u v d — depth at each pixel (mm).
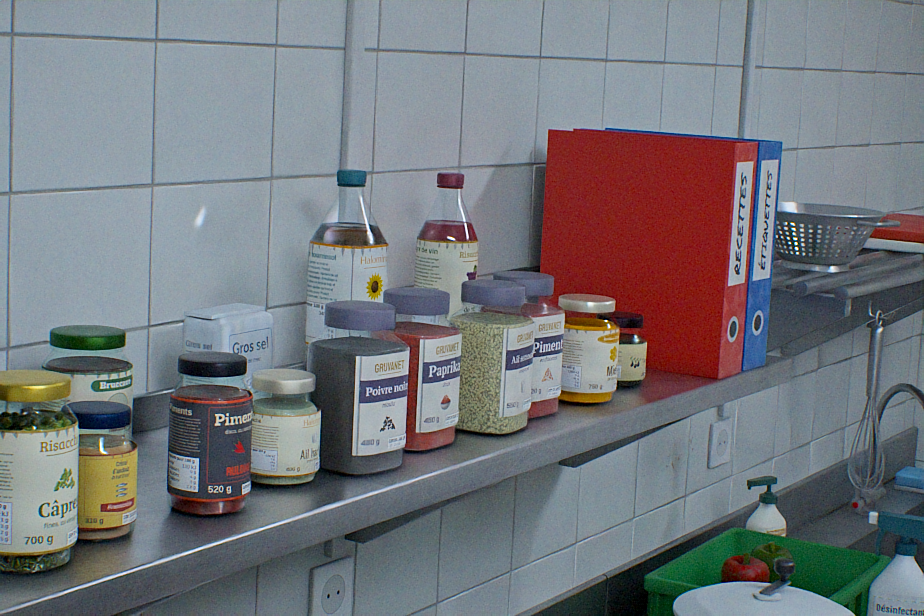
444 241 2181
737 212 2380
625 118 2800
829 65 3515
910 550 2725
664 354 2433
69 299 1808
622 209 2446
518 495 2655
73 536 1414
